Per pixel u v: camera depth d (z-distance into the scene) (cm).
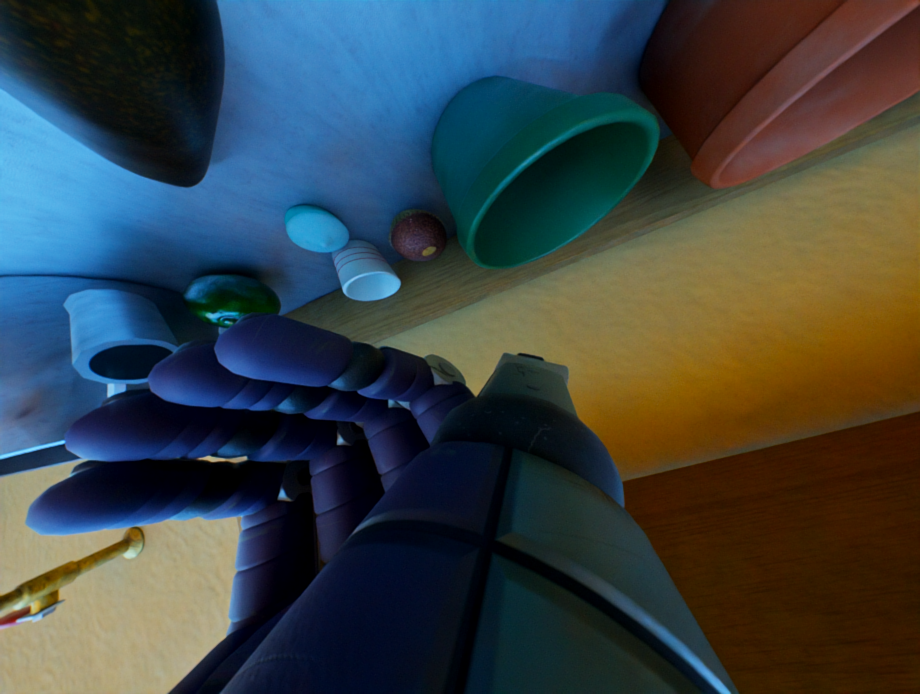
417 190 15.9
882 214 19.9
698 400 20.5
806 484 13.8
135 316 6.9
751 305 20.9
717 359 20.7
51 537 38.0
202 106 6.3
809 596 9.2
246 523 5.1
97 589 33.2
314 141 11.2
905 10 6.4
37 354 11.4
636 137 9.3
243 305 15.4
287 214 13.9
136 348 5.3
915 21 9.8
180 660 27.7
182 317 16.7
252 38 7.8
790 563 10.4
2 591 38.2
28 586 25.7
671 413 20.8
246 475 5.0
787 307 20.2
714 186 13.1
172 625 29.0
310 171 12.4
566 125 7.4
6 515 42.2
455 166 11.1
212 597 28.4
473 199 9.8
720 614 9.6
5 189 9.3
